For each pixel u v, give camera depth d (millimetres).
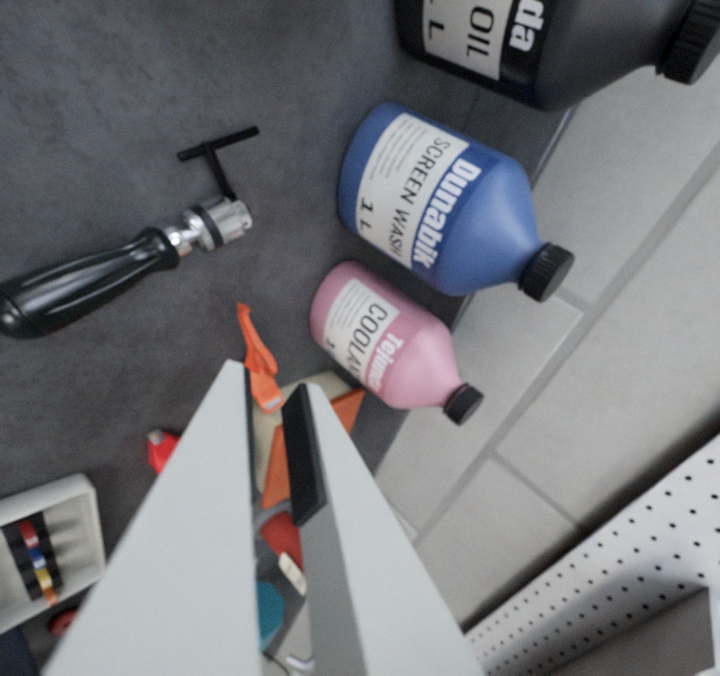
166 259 228
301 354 440
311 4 225
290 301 371
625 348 381
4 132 168
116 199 214
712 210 315
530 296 277
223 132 233
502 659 569
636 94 324
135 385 301
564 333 413
